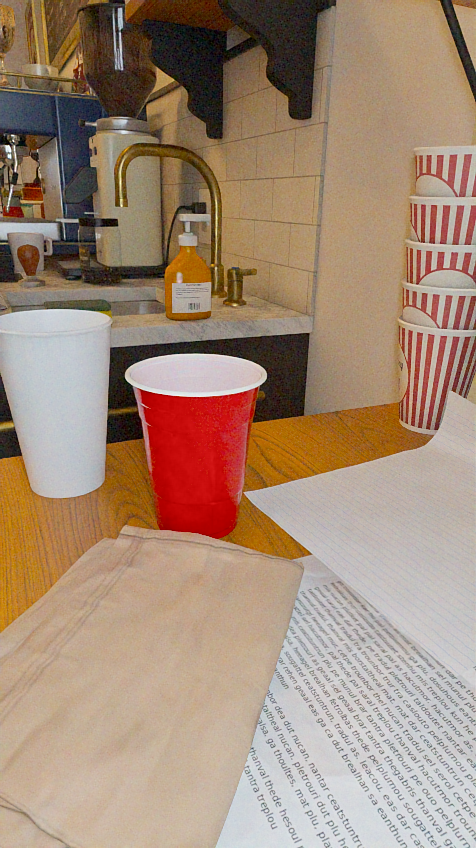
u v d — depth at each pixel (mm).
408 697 272
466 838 211
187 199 1470
